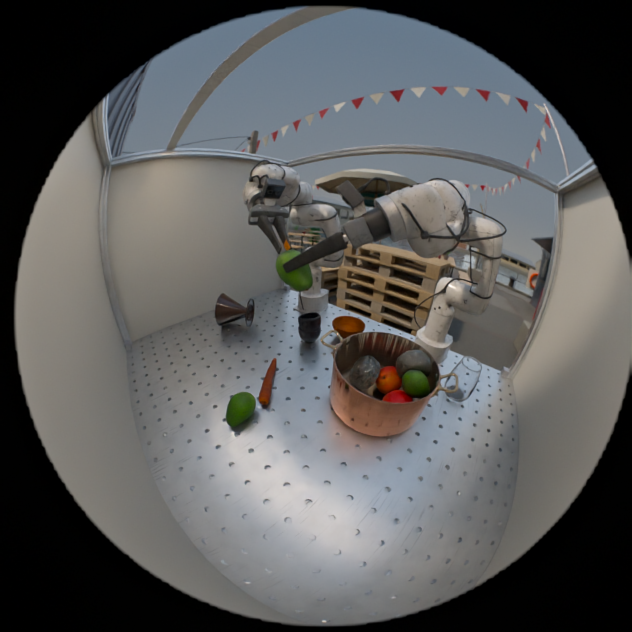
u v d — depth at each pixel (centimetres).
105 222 28.6
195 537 10.3
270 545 13.5
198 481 21.2
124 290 45.3
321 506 21.7
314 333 62.0
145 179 35.9
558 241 24.2
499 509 11.7
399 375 42.6
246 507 19.5
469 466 24.8
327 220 58.9
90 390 12.3
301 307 86.8
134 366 42.0
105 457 7.5
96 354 19.4
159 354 50.2
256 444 31.9
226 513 17.3
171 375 43.6
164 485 17.1
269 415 38.9
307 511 20.6
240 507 19.2
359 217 26.1
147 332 57.8
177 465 22.4
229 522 15.8
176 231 56.4
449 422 36.9
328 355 60.6
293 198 51.8
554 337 26.2
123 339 46.7
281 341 66.3
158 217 47.8
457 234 26.3
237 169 64.4
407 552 11.4
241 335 66.6
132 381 36.6
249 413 35.3
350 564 10.8
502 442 27.2
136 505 6.3
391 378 43.0
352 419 35.2
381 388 43.7
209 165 53.9
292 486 24.9
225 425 34.4
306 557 12.2
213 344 59.9
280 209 38.5
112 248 36.1
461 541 9.4
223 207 68.4
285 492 23.6
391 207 23.9
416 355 39.2
